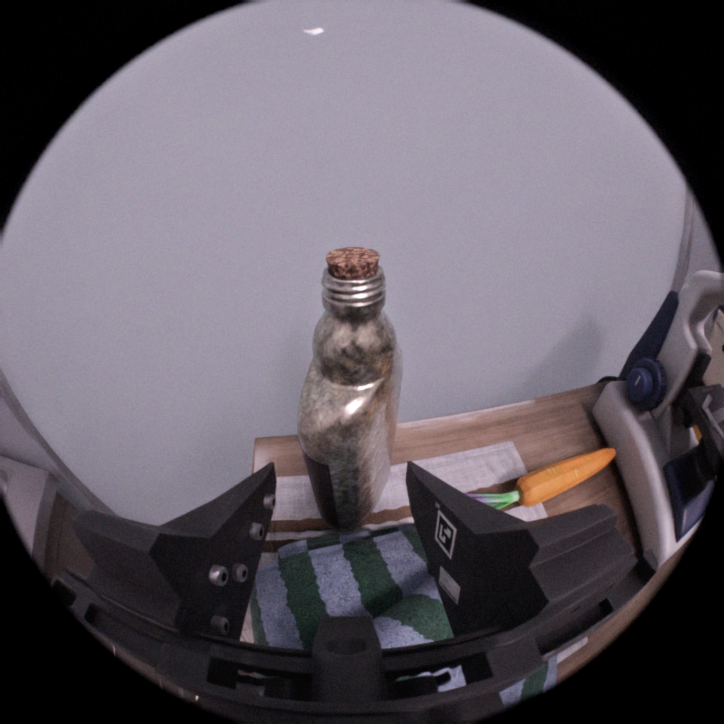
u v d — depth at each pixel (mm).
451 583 72
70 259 164
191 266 204
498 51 108
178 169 154
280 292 233
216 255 204
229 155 158
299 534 215
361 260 115
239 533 76
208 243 196
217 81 116
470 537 66
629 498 185
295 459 275
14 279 140
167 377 265
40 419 268
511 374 332
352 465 149
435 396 334
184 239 190
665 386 175
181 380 270
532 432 286
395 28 101
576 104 130
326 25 96
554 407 311
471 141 170
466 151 175
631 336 334
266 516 99
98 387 256
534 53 99
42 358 212
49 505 285
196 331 241
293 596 152
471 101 147
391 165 181
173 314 226
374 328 130
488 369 320
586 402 312
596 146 158
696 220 185
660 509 131
